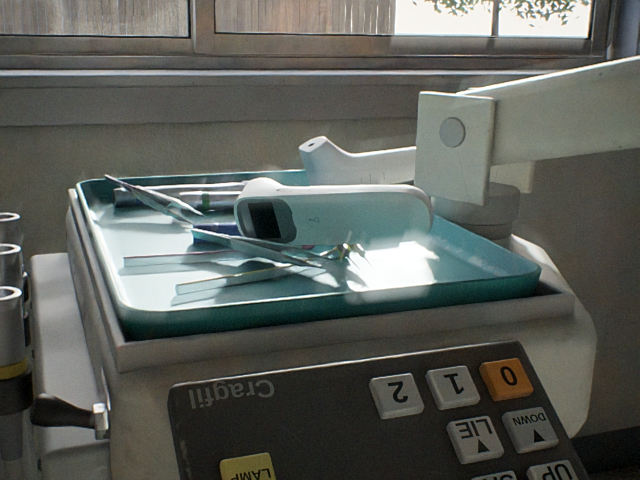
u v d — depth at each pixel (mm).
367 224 506
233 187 712
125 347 371
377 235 507
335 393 363
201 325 396
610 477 1919
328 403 359
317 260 536
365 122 1505
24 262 1356
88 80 1265
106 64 1379
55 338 515
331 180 672
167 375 370
